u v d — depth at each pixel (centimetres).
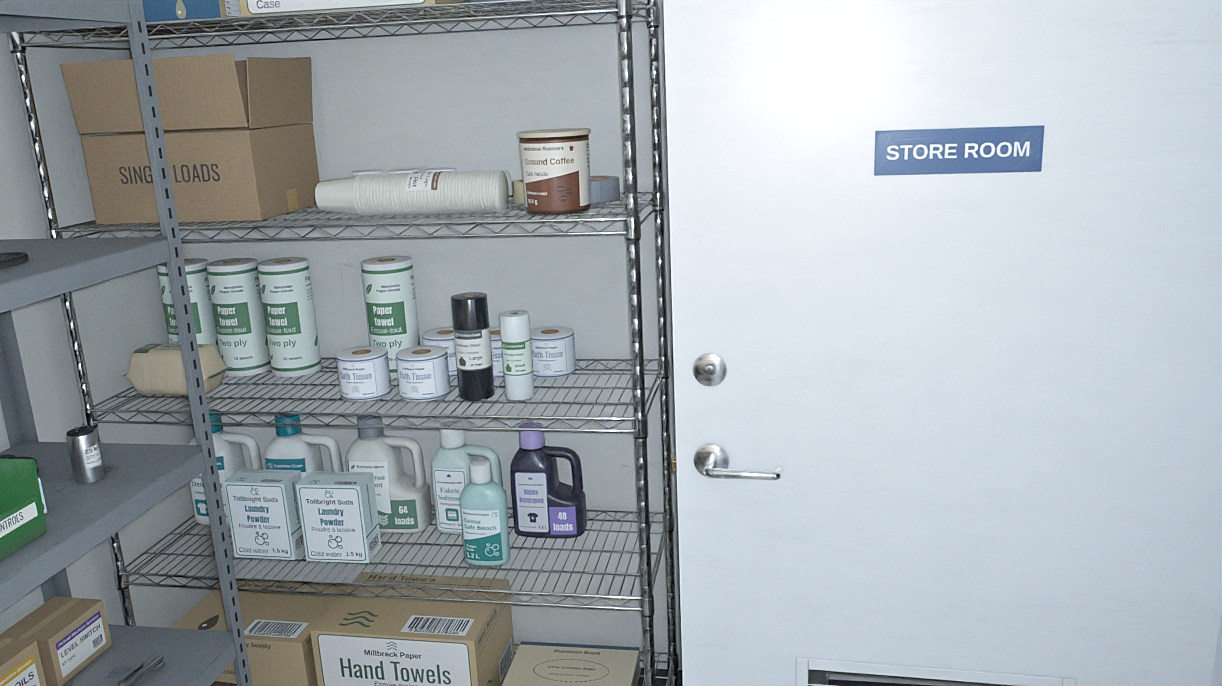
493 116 234.9
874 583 175.1
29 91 205.9
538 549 264.6
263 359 246.9
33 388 213.7
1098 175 149.6
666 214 234.2
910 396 164.7
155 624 255.5
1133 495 161.5
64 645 197.4
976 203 154.3
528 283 244.7
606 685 240.2
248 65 203.6
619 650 254.6
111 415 238.5
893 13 149.4
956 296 158.8
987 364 160.7
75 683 197.7
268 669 245.0
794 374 167.8
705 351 169.9
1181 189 147.8
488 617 242.1
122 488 181.9
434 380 218.4
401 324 234.6
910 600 174.5
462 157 238.9
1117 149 148.1
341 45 236.6
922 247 157.8
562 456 239.3
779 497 174.4
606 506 257.7
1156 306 153.0
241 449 259.4
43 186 210.6
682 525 179.7
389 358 235.9
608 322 243.9
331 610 247.6
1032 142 150.0
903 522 170.9
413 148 240.4
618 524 258.5
